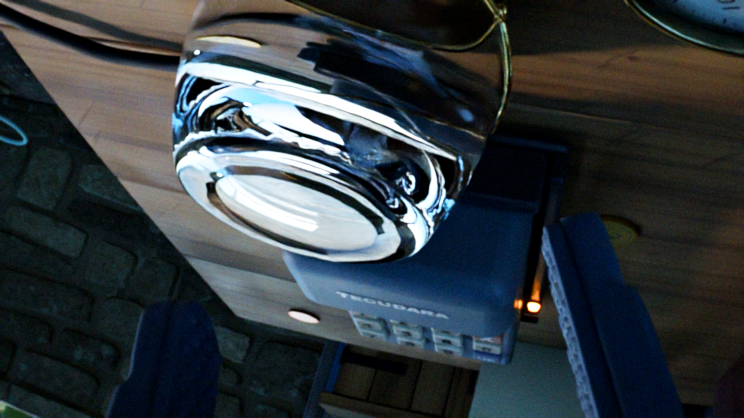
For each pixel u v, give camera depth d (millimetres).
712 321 390
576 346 121
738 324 385
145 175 416
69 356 2325
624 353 114
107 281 2436
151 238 2493
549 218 284
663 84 233
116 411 130
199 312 156
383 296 272
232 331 2302
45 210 2620
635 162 275
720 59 215
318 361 2227
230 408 2181
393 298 271
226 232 458
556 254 137
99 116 367
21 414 4267
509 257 260
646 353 113
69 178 2666
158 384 134
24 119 2811
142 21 283
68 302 2410
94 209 2581
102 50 295
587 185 299
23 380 2288
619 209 309
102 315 2379
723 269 332
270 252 468
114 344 2344
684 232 311
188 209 443
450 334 361
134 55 294
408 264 262
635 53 225
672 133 254
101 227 2539
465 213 269
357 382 1781
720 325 392
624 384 109
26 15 295
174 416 129
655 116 248
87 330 2378
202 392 146
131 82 327
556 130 272
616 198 302
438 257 262
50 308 2407
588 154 279
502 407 474
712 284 349
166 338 144
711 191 278
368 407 1738
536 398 475
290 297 542
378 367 1789
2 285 2470
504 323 276
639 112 249
